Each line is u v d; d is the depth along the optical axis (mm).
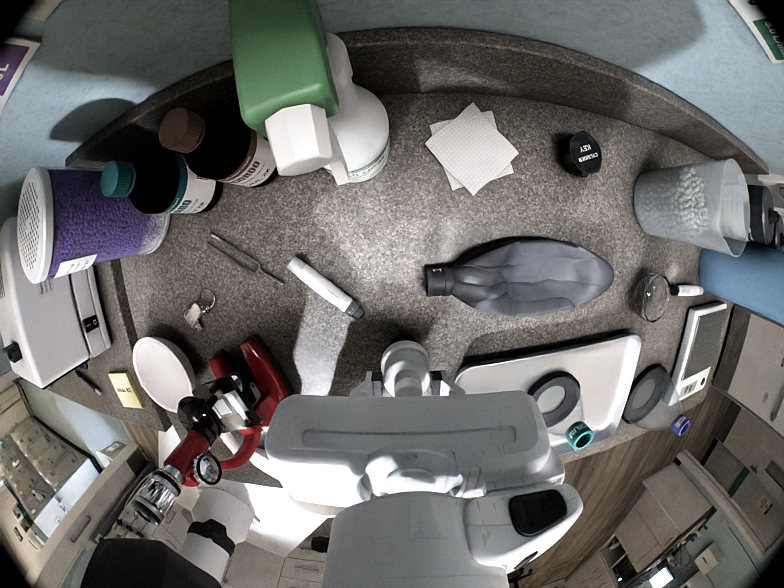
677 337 334
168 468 152
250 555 1430
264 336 323
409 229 292
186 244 292
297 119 55
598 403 355
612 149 263
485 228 292
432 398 202
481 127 257
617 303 316
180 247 292
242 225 288
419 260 301
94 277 297
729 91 81
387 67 196
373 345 326
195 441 190
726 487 1224
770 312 144
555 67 170
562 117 256
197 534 368
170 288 306
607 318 321
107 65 84
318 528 1747
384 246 297
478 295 271
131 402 362
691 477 1428
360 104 149
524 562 88
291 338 323
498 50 161
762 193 126
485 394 202
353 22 146
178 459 163
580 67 159
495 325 321
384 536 85
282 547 570
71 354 233
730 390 1098
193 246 293
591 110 245
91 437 1655
